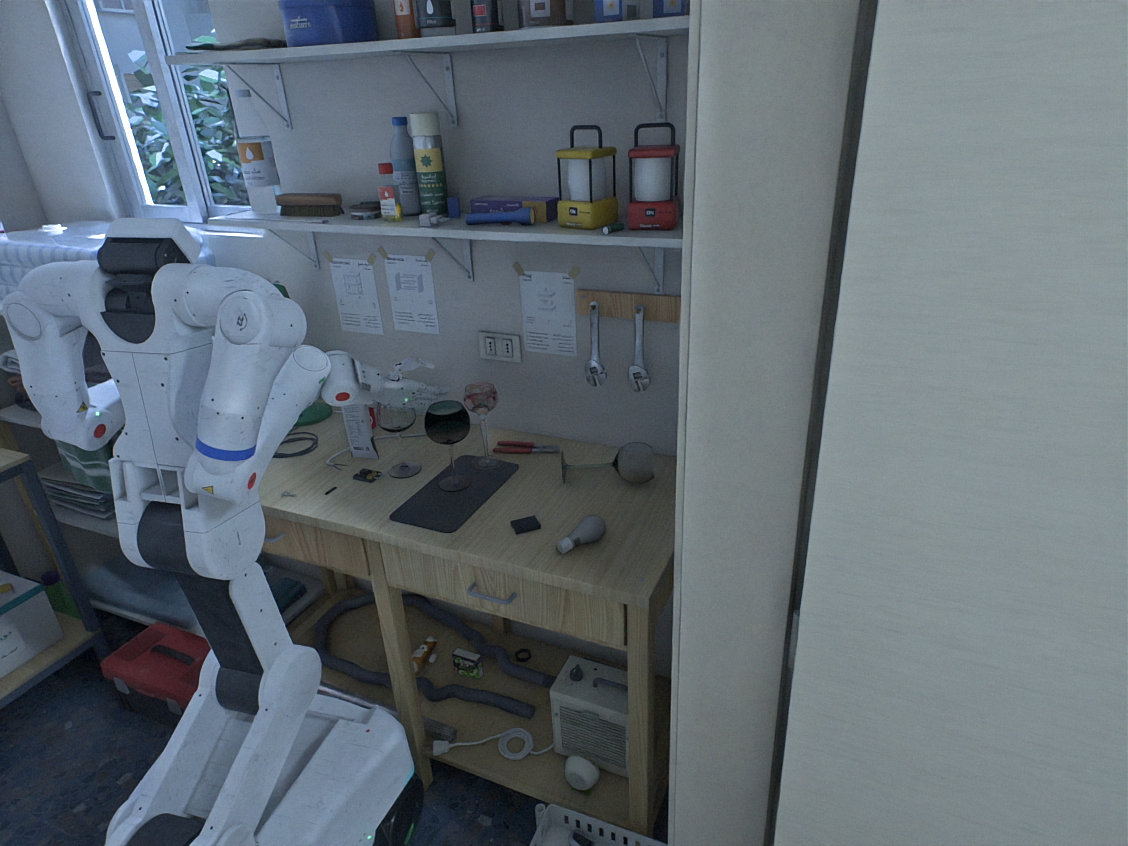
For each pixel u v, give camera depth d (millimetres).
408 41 1415
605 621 1414
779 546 887
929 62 587
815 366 777
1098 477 662
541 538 1503
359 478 1759
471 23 1571
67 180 2312
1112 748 764
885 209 642
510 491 1683
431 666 2171
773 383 804
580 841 1633
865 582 802
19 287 1261
